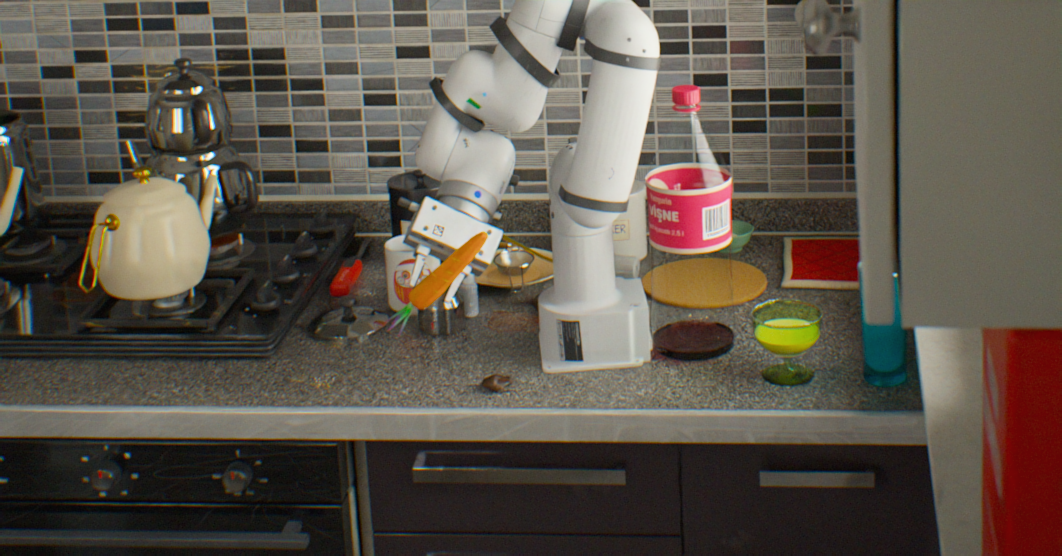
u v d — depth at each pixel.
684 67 2.878
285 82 2.948
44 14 2.960
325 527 2.388
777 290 2.684
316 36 2.925
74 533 2.378
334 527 2.386
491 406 2.353
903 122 1.010
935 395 2.106
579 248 2.431
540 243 2.907
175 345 2.525
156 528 2.412
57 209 3.017
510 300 2.688
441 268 2.317
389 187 2.802
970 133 1.007
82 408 2.395
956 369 2.170
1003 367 1.203
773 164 2.902
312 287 2.709
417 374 2.455
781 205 2.895
